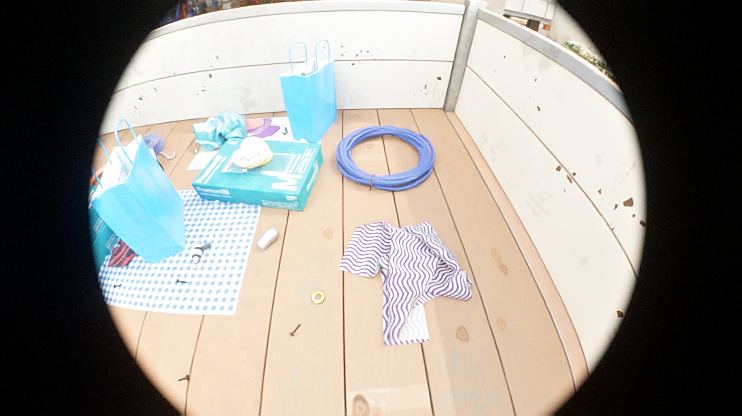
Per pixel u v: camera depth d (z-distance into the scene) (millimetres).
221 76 821
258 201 611
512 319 445
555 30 5104
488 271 514
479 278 503
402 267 493
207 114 926
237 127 844
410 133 783
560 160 460
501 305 464
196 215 604
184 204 628
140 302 444
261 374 381
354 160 758
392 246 503
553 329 427
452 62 851
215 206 625
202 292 470
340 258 532
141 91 807
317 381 378
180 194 653
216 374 374
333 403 357
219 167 636
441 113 967
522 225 597
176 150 796
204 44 730
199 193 620
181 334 413
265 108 936
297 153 678
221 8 5611
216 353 397
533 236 554
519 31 525
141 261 508
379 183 646
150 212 436
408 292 446
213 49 748
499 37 616
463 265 523
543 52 461
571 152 429
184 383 356
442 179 705
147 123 914
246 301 464
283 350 408
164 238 483
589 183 393
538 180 529
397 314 425
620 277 324
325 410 350
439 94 943
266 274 504
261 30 726
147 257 484
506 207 637
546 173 503
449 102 944
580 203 416
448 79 898
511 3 3969
